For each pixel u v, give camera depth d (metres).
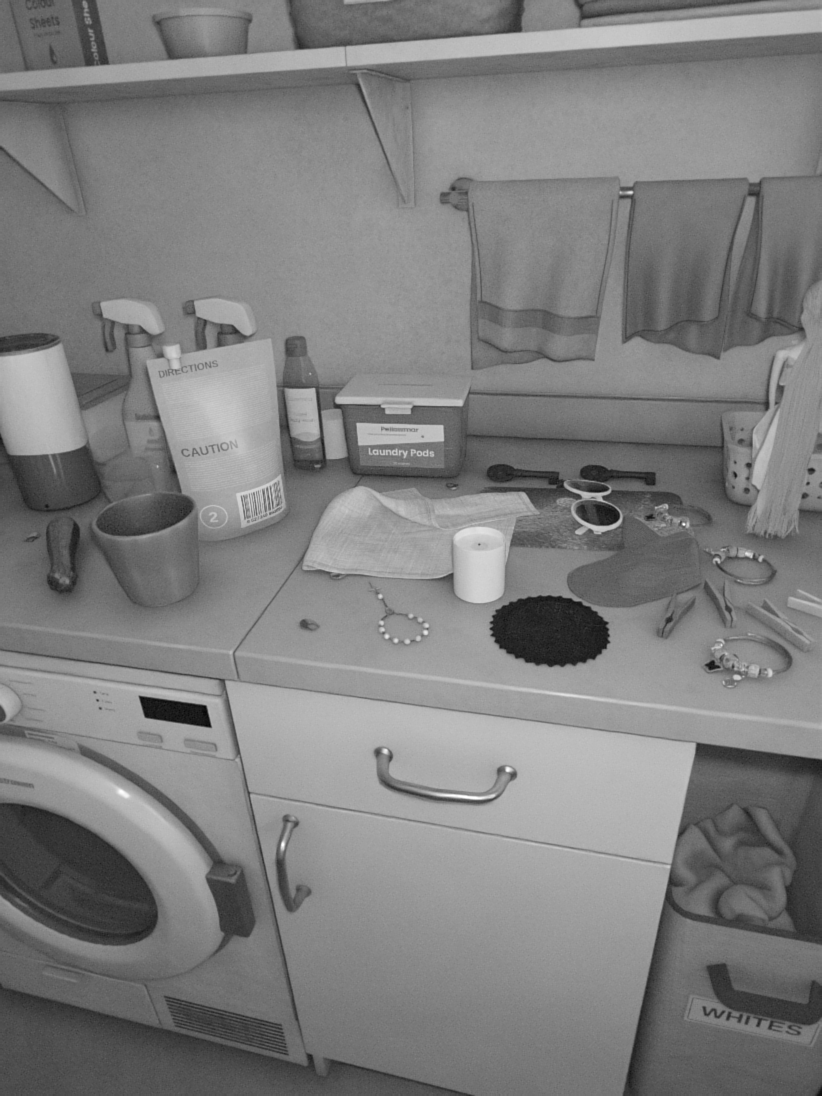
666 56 0.820
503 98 0.962
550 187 0.929
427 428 1.001
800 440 0.778
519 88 0.953
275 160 1.069
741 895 0.992
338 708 0.725
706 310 0.932
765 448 0.806
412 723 0.711
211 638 0.722
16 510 1.007
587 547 0.848
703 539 0.858
